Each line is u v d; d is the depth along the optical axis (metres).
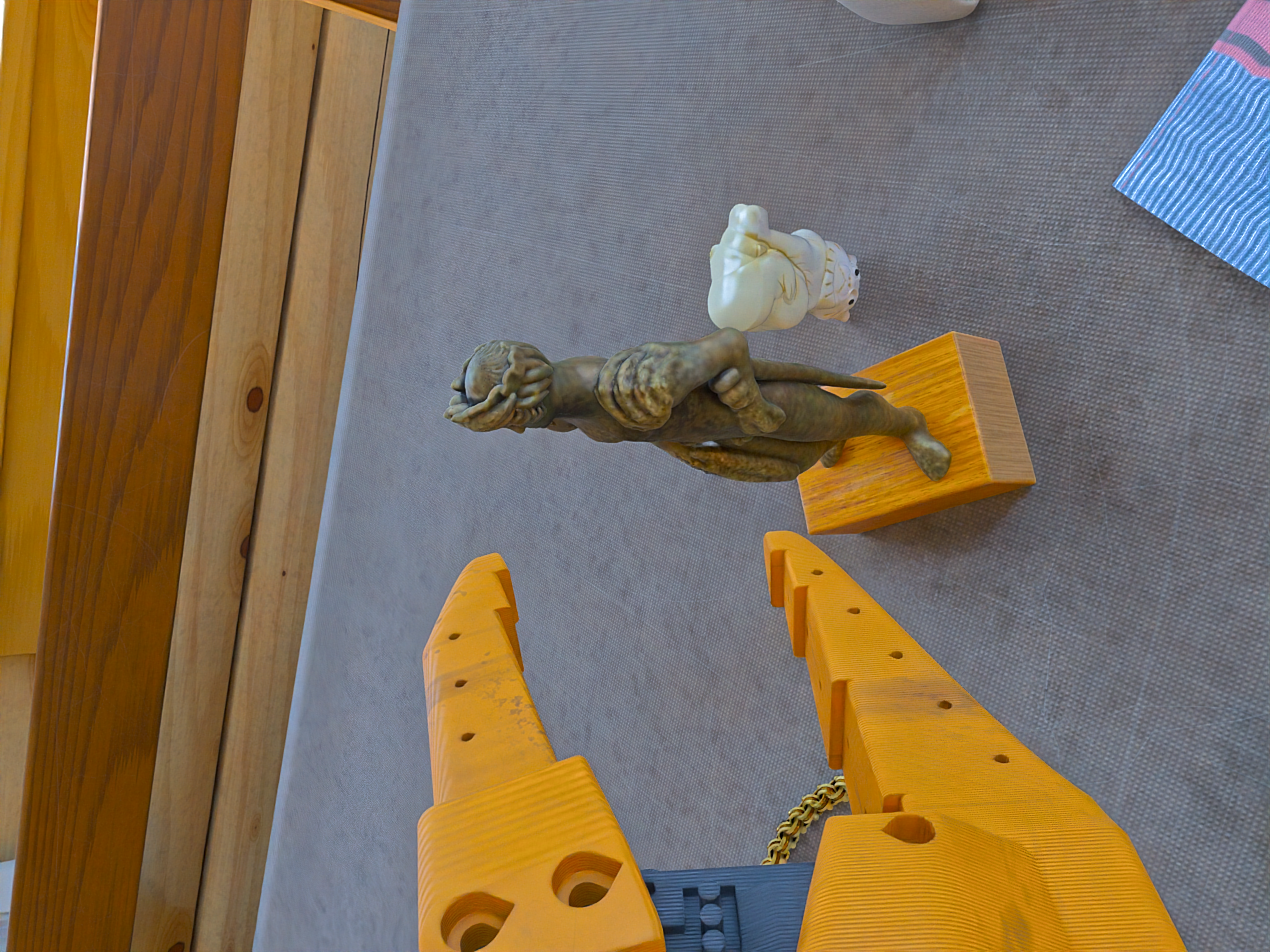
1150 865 0.233
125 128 0.757
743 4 0.343
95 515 0.825
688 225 0.361
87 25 0.993
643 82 0.383
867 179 0.301
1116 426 0.242
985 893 0.083
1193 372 0.229
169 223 0.791
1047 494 0.254
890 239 0.293
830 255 0.284
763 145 0.334
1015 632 0.260
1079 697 0.247
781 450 0.228
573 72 0.418
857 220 0.303
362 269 0.549
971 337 0.255
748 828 0.329
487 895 0.084
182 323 0.816
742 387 0.189
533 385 0.171
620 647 0.383
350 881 0.557
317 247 1.236
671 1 0.372
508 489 0.447
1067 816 0.096
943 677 0.120
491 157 0.466
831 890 0.082
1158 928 0.085
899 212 0.291
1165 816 0.231
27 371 1.049
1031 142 0.261
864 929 0.079
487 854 0.089
